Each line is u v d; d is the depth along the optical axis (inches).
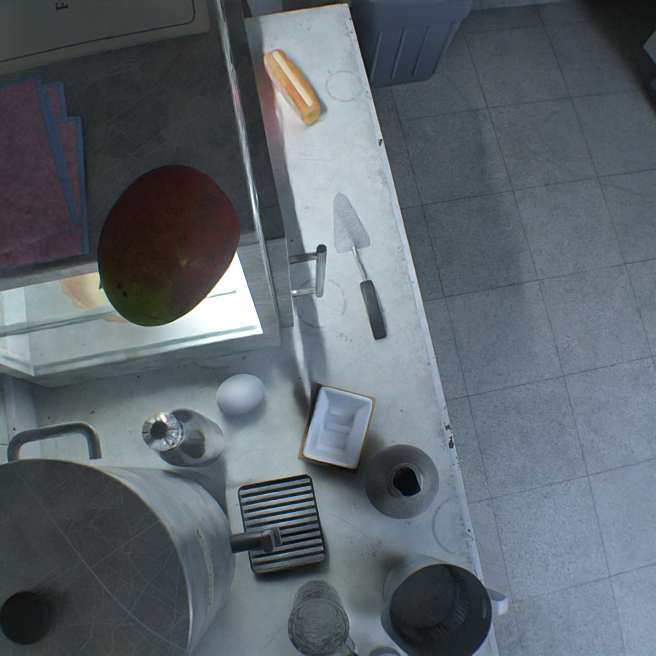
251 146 24.24
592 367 76.06
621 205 80.72
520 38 86.00
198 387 42.29
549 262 78.86
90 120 23.05
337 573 39.85
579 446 74.00
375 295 42.76
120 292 17.73
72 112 23.12
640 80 84.99
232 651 38.70
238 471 41.15
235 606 39.32
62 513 19.55
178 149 22.81
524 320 77.22
